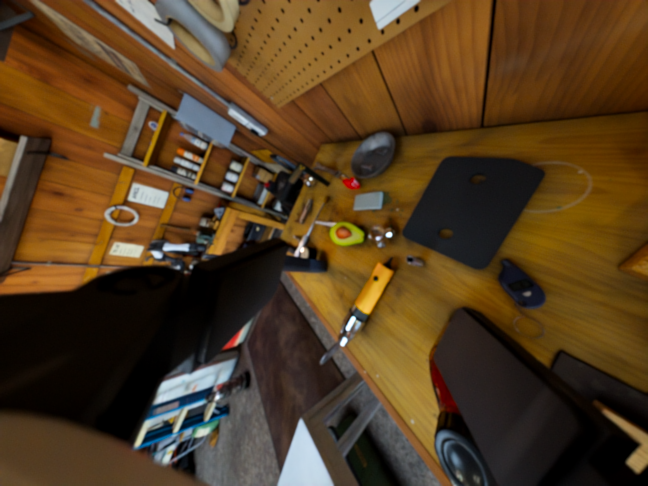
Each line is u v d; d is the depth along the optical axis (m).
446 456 0.099
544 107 0.243
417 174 0.380
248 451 1.772
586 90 0.207
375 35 0.230
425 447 0.251
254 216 1.954
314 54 0.300
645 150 0.192
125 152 1.482
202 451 2.461
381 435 1.001
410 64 0.268
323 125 0.575
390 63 0.280
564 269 0.208
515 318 0.225
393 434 0.962
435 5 0.179
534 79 0.219
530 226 0.238
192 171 1.854
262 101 0.605
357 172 0.491
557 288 0.208
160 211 1.798
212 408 2.049
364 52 0.258
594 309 0.187
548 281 0.214
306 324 1.684
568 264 0.207
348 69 0.326
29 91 1.146
